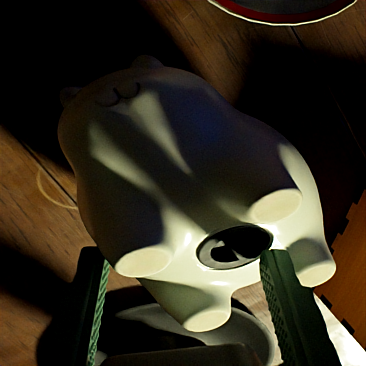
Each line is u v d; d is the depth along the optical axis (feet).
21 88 1.000
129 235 0.724
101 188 0.784
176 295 0.882
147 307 1.250
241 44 1.036
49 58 0.983
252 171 0.734
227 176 0.746
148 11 0.975
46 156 1.072
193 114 0.751
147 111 0.731
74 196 1.123
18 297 1.216
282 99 1.106
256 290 1.330
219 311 0.877
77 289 0.705
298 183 0.825
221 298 0.886
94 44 0.986
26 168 1.076
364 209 1.209
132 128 0.733
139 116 0.732
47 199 1.116
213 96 0.788
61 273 1.206
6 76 0.983
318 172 1.203
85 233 1.169
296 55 1.066
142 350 1.315
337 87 1.114
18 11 0.931
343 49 1.077
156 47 1.010
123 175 0.763
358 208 1.231
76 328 0.627
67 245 1.175
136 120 0.732
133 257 0.714
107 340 1.309
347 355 1.521
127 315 1.258
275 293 0.722
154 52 1.014
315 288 1.333
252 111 1.106
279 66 1.071
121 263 0.716
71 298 0.687
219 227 0.786
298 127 1.142
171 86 0.747
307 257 0.868
